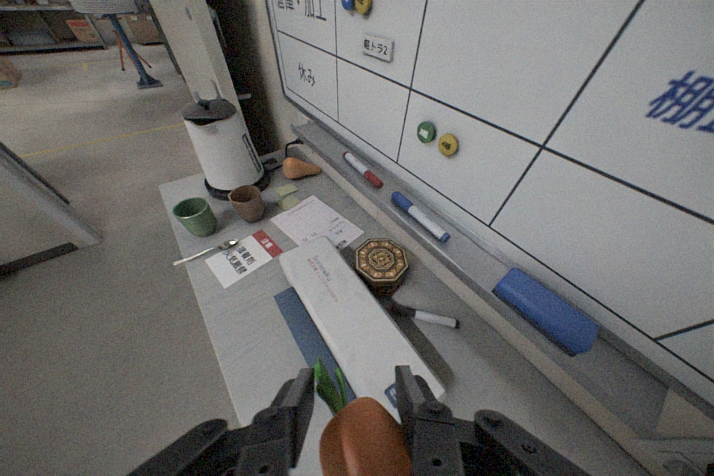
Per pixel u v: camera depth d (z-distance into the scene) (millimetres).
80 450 937
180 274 1471
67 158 2188
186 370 1136
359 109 490
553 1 211
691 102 178
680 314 235
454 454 60
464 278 351
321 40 490
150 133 2567
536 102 253
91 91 3203
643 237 232
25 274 1413
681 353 248
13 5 3704
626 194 228
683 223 208
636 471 345
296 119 796
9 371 1094
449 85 319
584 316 287
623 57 194
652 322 256
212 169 613
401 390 110
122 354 1165
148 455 939
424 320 468
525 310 302
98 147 2335
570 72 222
